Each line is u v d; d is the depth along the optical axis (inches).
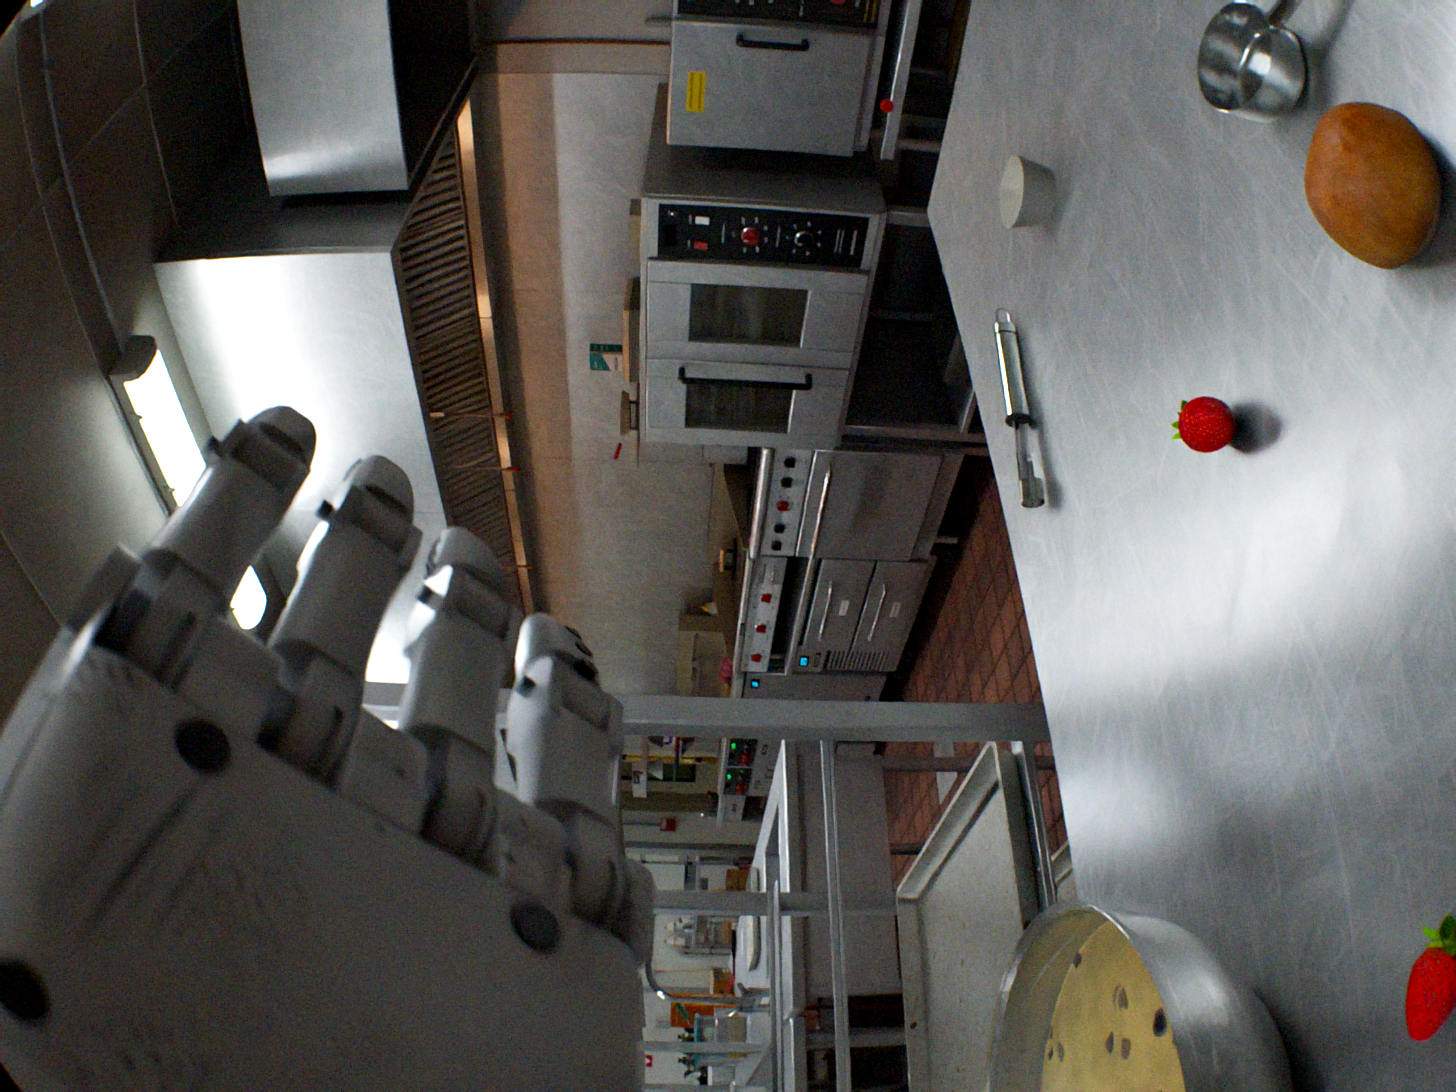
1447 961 9.96
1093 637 27.09
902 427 139.91
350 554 5.14
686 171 111.89
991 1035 21.67
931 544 160.07
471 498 186.59
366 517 5.59
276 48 84.80
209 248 97.67
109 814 2.70
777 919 47.58
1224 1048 13.05
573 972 3.88
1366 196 12.12
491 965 3.58
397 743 4.22
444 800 4.26
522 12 121.23
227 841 3.05
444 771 4.47
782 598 201.86
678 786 327.81
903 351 157.22
